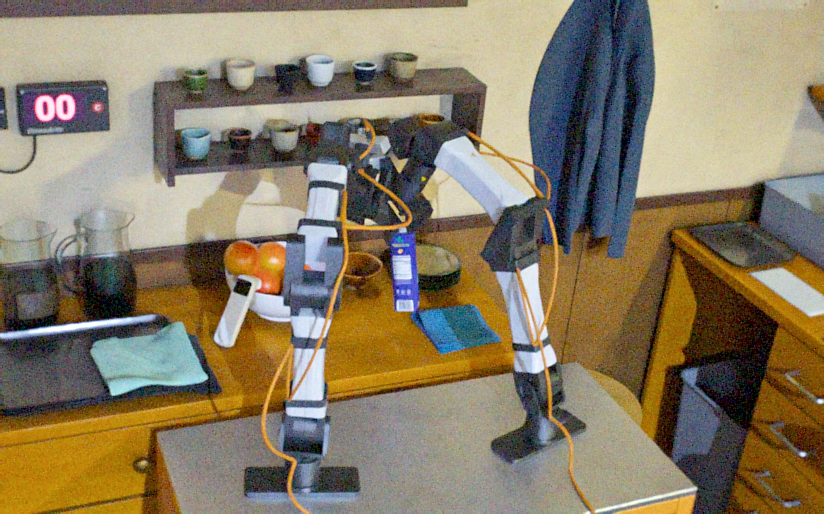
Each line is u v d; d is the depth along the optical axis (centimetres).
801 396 247.7
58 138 215.5
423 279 242.4
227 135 228.9
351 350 221.9
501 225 189.5
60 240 225.5
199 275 241.7
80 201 223.2
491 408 211.2
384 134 207.4
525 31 244.8
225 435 196.9
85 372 204.6
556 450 200.9
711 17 262.7
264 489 183.1
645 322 302.0
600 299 291.5
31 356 207.9
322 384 179.4
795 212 278.8
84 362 207.5
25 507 198.2
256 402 206.9
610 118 252.6
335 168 180.6
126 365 203.7
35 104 206.9
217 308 232.5
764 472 260.9
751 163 289.7
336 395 213.7
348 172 184.4
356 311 236.1
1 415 191.0
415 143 200.3
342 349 222.0
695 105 273.3
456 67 241.7
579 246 280.1
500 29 242.1
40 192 219.2
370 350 222.5
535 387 196.4
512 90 250.7
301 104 232.1
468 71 239.8
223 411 205.5
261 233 242.8
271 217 241.9
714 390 305.4
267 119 230.7
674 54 263.5
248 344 220.8
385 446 197.8
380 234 253.6
